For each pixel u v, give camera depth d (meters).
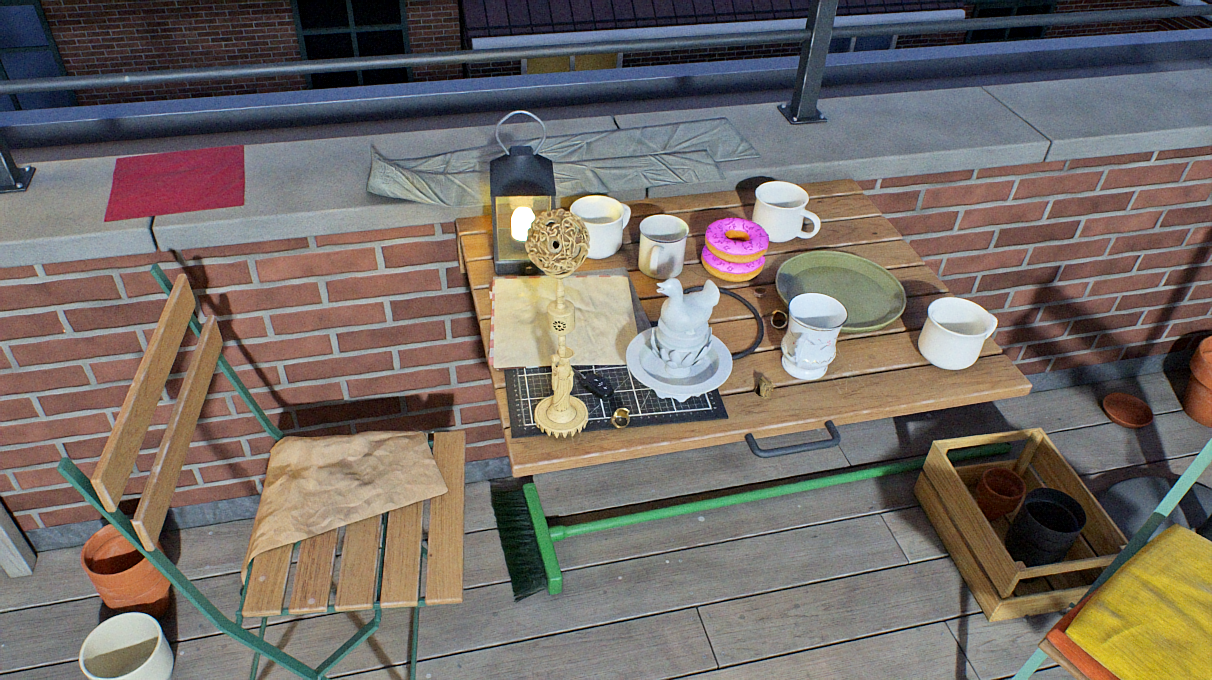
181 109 3.264
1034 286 2.109
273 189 1.556
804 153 1.719
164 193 1.533
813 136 1.773
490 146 1.696
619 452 1.176
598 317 1.373
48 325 1.554
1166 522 1.966
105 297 1.545
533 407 1.224
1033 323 2.199
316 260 1.597
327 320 1.689
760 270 1.462
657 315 1.391
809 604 1.867
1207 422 2.298
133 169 1.588
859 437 2.240
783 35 1.705
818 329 1.215
